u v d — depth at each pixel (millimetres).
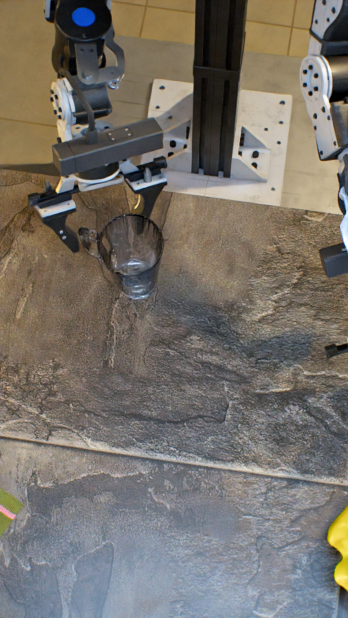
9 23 2677
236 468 1616
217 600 1561
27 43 2661
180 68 2105
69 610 1556
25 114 2605
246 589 1565
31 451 1622
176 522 1593
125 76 2100
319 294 1695
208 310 1687
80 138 1487
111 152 1484
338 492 1606
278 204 2013
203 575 1571
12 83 2629
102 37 1548
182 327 1679
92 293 1694
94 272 1704
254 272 1705
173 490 1606
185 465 1617
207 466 1617
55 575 1570
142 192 1608
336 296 1694
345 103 1483
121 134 1491
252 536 1587
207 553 1580
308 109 1518
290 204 2024
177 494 1605
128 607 1557
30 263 1708
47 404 1643
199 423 1635
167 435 1630
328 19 1455
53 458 1619
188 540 1585
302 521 1594
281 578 1570
